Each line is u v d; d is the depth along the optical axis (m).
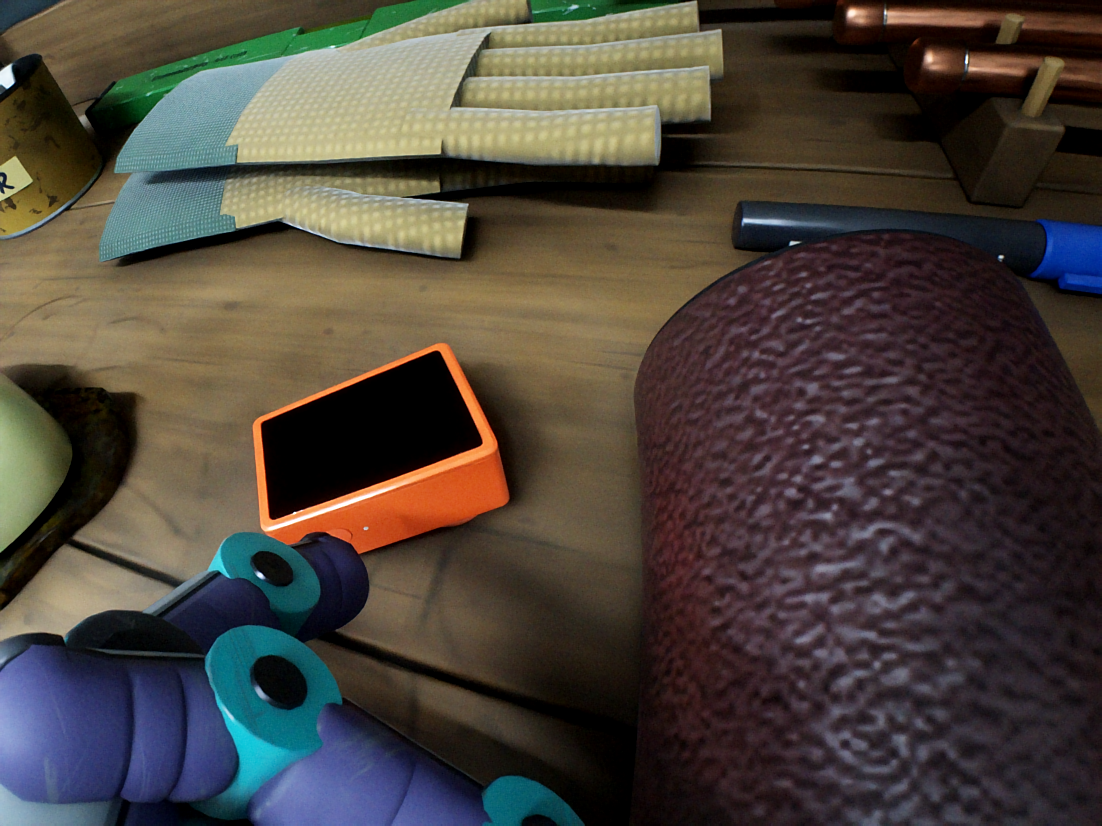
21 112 0.325
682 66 0.145
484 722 0.117
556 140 0.151
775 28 0.187
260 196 0.242
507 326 0.172
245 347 0.220
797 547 0.056
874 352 0.056
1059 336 0.084
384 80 0.203
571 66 0.169
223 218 0.251
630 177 0.171
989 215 0.106
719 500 0.070
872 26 0.119
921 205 0.120
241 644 0.052
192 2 0.382
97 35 0.440
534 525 0.136
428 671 0.136
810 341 0.064
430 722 0.123
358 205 0.208
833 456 0.056
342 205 0.212
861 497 0.051
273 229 0.256
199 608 0.066
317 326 0.210
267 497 0.147
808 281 0.067
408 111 0.187
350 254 0.224
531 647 0.121
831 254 0.065
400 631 0.138
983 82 0.093
